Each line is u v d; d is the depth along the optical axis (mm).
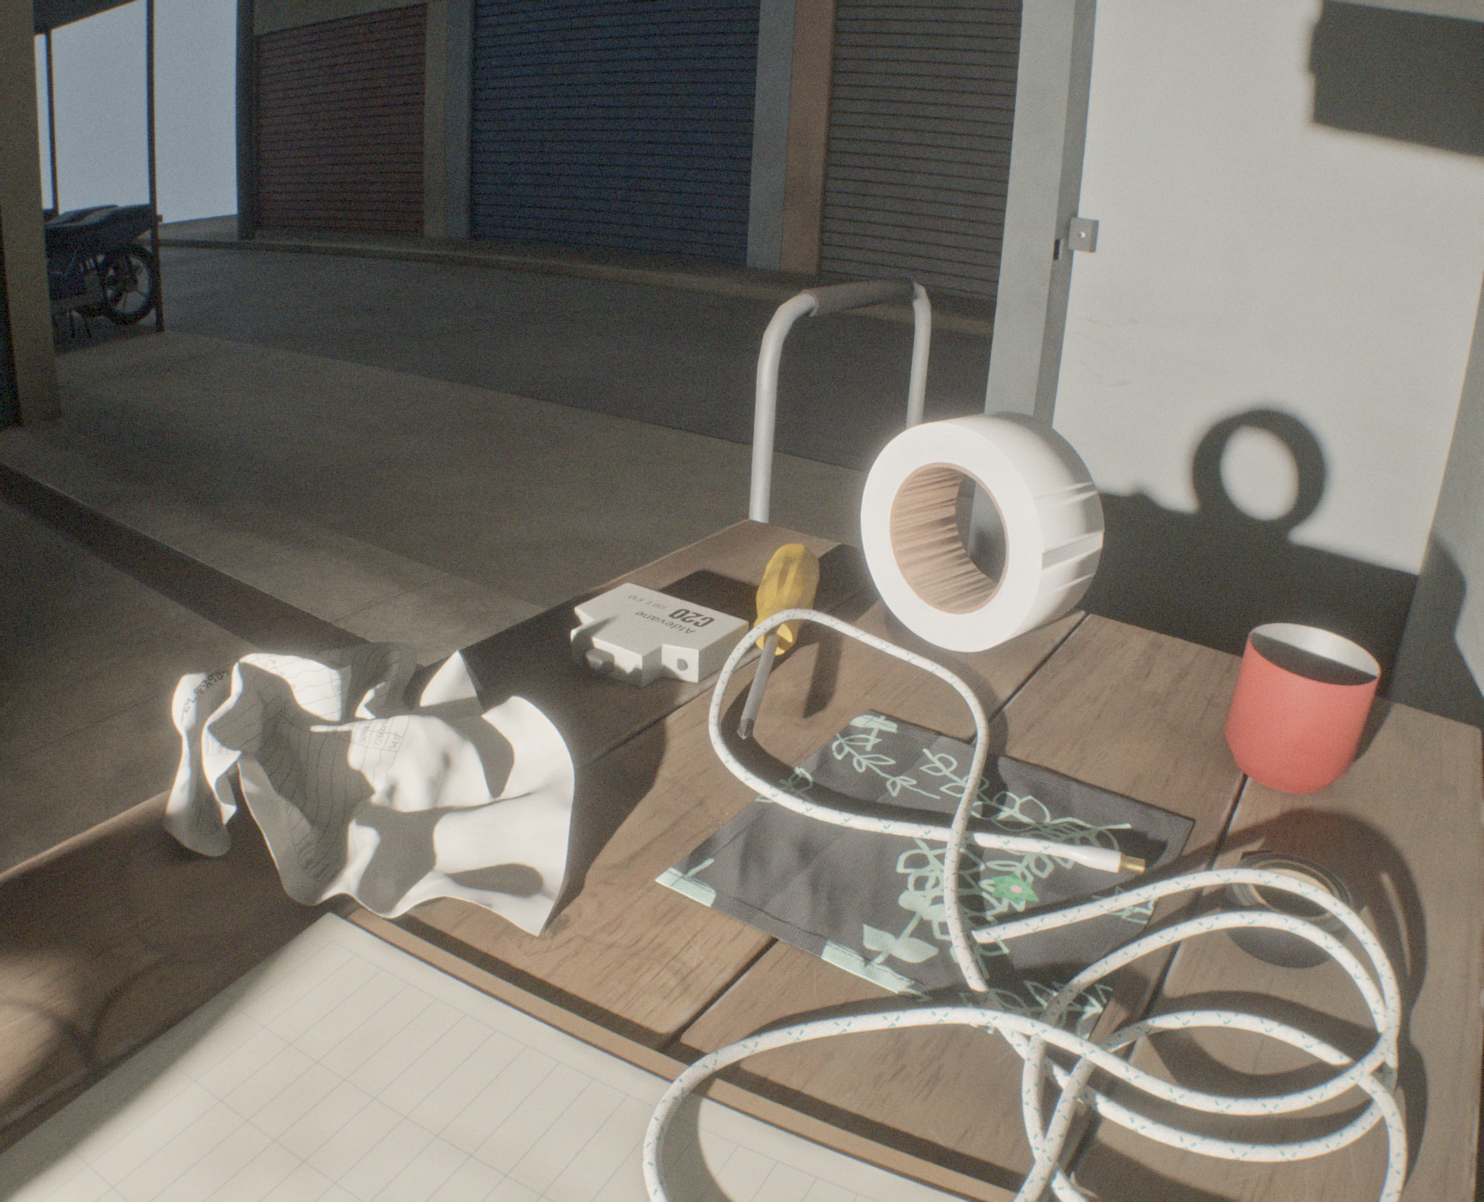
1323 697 437
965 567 624
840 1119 296
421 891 372
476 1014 320
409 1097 286
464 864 392
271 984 321
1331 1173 270
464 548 3024
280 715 417
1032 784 464
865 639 573
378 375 5054
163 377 5025
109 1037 292
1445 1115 285
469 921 366
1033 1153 284
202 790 408
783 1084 308
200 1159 254
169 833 392
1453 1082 298
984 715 511
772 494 3603
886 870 404
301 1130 269
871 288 1224
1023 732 508
